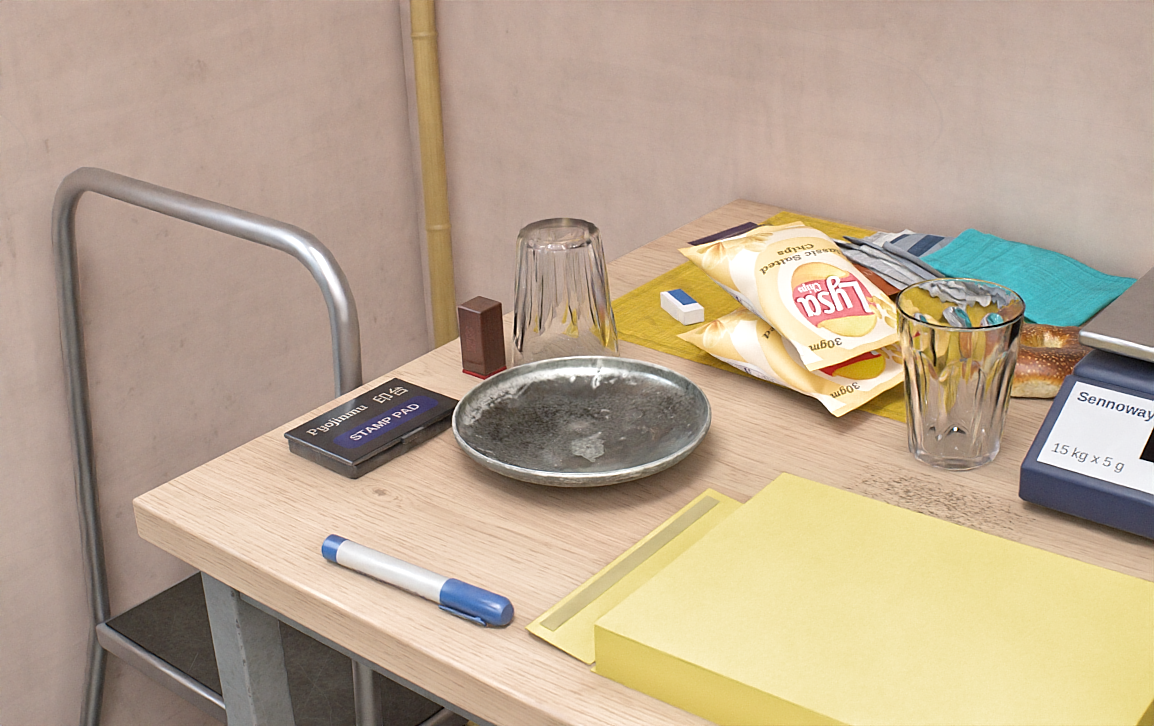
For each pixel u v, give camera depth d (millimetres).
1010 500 963
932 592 819
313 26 1648
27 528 1484
